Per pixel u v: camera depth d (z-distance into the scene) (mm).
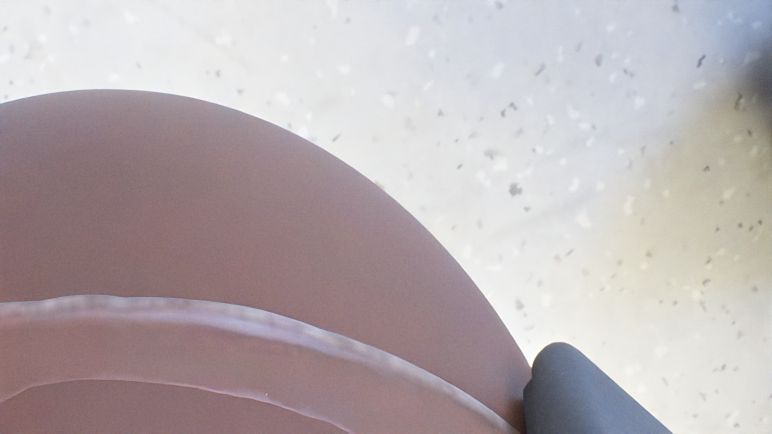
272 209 84
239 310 78
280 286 80
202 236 80
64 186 81
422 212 217
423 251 91
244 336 77
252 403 75
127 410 73
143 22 200
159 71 203
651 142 218
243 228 82
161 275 78
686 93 215
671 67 213
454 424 82
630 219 223
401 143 212
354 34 204
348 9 203
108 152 84
